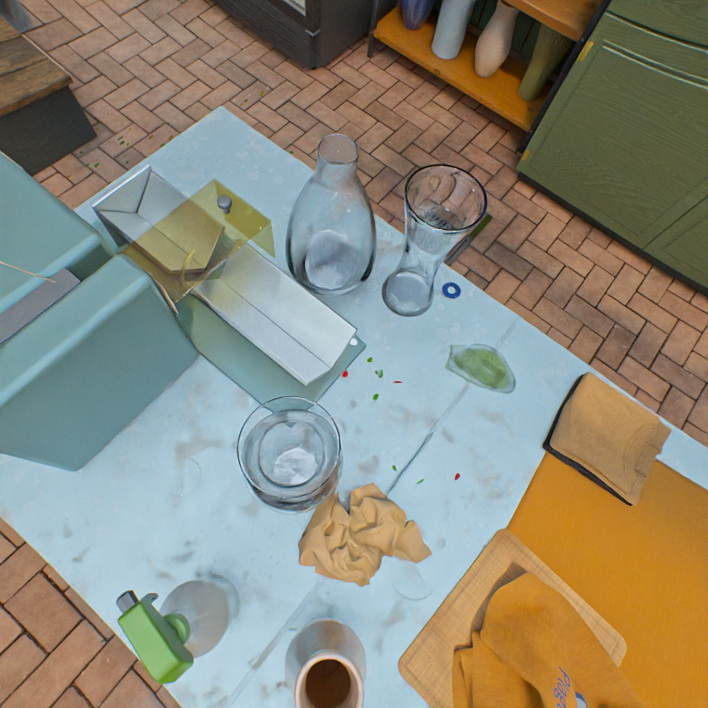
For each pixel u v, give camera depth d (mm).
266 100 2213
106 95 2144
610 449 725
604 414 746
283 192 888
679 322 1927
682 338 1898
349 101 2257
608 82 1584
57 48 2202
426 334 799
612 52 1531
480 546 676
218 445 700
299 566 647
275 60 2321
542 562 671
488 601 646
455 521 686
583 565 677
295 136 2142
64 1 2300
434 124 2241
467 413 751
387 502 651
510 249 1998
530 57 2220
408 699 599
